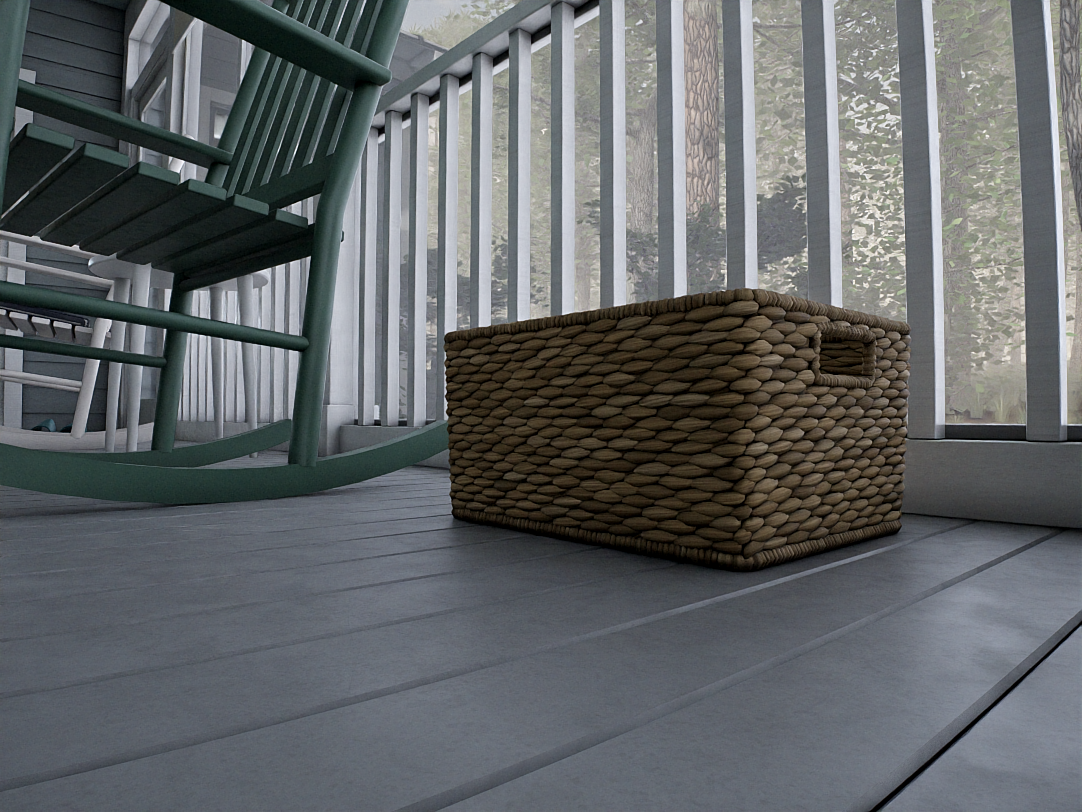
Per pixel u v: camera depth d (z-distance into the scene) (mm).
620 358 574
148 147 1324
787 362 520
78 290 4197
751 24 991
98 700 262
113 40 4304
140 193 908
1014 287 26769
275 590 441
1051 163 691
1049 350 693
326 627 365
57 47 4100
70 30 4142
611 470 587
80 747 223
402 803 196
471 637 351
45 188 909
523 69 1354
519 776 218
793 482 530
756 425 495
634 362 563
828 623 372
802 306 528
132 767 211
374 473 1056
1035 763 212
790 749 229
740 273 973
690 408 526
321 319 988
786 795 200
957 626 362
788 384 522
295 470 959
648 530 560
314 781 207
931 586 450
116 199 934
